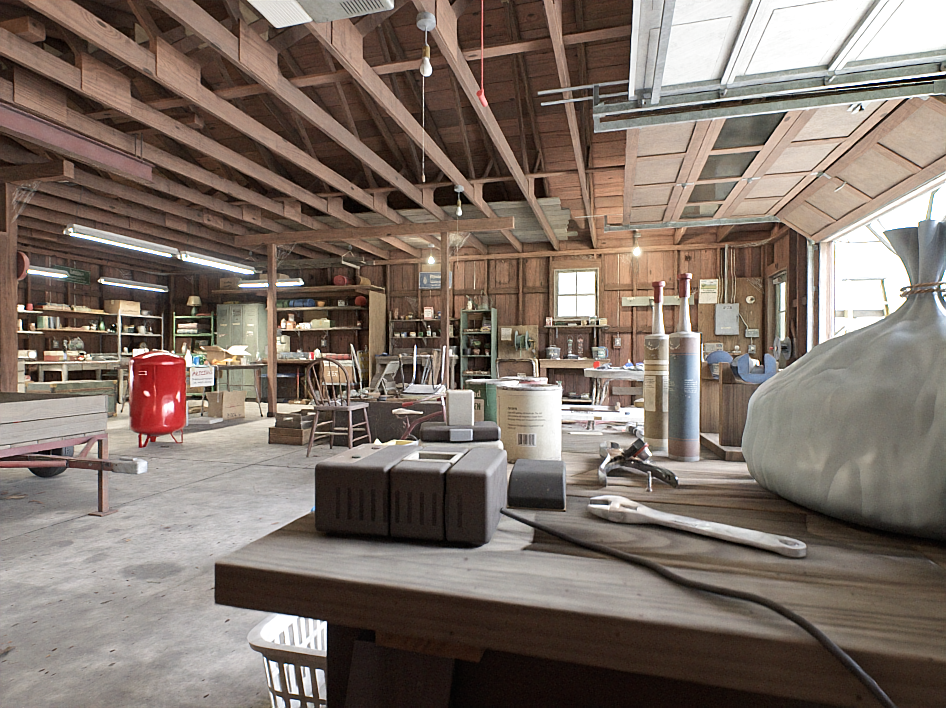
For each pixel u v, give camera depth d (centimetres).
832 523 53.2
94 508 291.5
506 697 41.2
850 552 45.4
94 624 166.7
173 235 755.9
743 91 292.7
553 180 691.5
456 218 684.1
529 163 663.9
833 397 53.1
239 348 728.4
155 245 585.0
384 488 47.4
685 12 231.5
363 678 41.4
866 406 50.6
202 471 383.7
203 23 269.6
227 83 533.0
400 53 515.6
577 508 58.2
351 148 420.8
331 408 433.8
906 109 309.8
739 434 87.4
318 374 959.0
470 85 326.6
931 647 30.6
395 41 503.9
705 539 48.5
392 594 38.7
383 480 47.4
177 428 494.5
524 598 36.7
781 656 31.7
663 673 33.5
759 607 35.5
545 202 611.3
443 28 272.0
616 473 75.3
